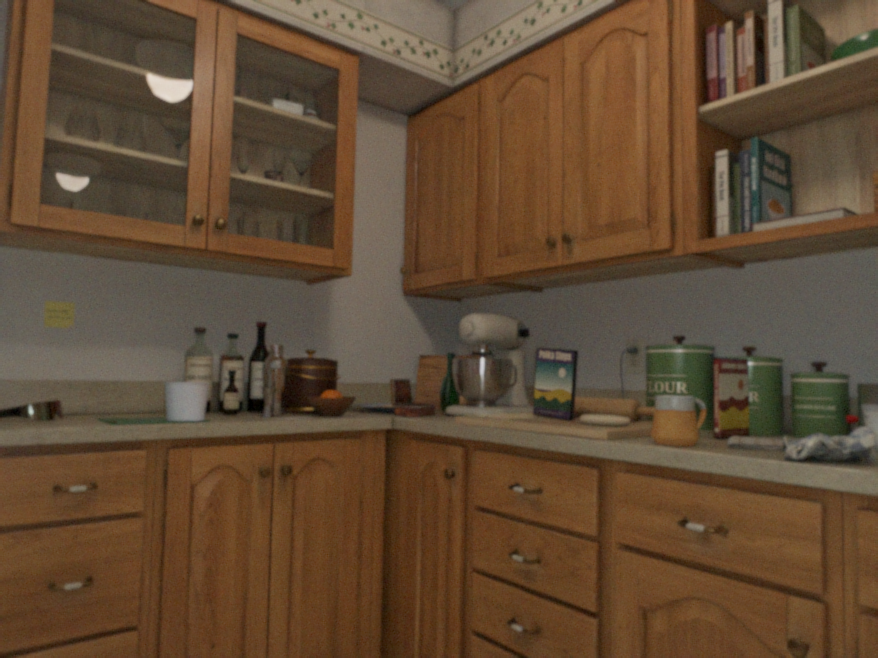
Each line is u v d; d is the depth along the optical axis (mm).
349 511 1903
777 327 1717
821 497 1058
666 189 1643
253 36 1886
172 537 1582
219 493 1663
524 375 2223
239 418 1808
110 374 1898
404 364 2583
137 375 1945
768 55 1581
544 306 2390
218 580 1651
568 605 1461
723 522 1166
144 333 1963
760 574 1108
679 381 1719
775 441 1336
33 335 1777
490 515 1653
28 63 1518
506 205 2117
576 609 1434
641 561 1296
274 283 2242
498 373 2010
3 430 1359
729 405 1469
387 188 2567
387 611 2030
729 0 1734
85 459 1468
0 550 1358
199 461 1632
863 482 980
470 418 1728
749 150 1588
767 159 1593
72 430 1441
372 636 1958
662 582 1256
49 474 1422
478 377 2002
